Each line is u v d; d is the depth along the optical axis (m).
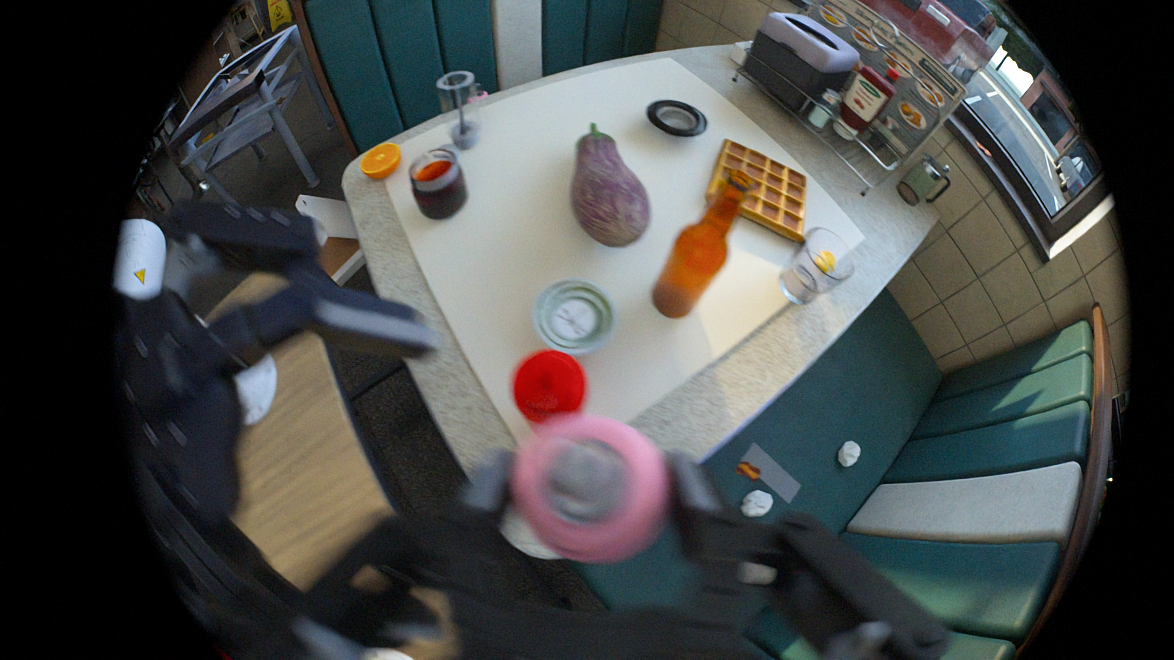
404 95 0.795
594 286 0.460
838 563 0.067
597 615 0.061
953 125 0.548
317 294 0.084
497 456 0.119
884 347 0.873
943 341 0.882
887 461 0.761
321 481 0.367
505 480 0.112
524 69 0.969
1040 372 0.463
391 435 1.057
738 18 0.859
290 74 1.692
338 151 1.429
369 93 0.714
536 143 0.563
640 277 0.497
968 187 0.608
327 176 1.368
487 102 0.596
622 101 0.630
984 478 0.435
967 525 0.387
